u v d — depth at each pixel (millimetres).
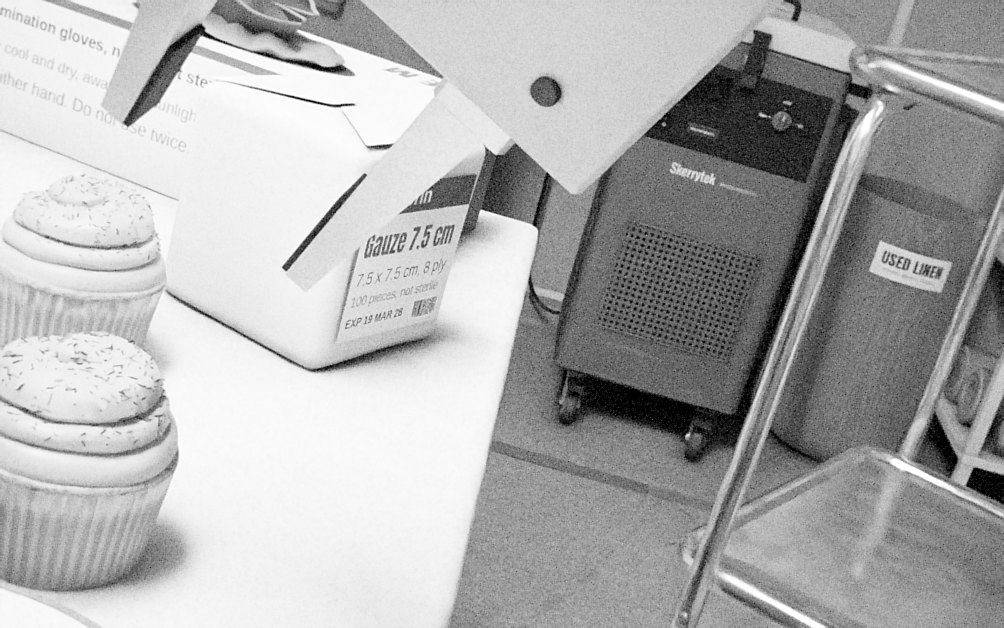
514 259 741
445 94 320
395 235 543
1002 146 2996
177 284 564
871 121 1134
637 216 2575
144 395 365
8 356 364
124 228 476
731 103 2502
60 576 364
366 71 725
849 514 1474
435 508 468
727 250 2581
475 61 296
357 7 2467
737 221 2565
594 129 293
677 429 2846
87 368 364
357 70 721
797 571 1320
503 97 298
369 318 551
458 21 292
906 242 2721
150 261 489
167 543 403
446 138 331
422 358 584
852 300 2788
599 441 2687
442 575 430
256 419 491
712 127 2517
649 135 2529
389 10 297
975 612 1336
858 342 2791
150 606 372
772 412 1204
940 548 1455
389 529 446
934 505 1559
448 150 333
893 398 2825
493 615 2016
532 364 2960
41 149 698
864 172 3034
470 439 524
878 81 1140
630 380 2667
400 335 579
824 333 2829
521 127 300
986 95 1095
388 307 559
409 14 296
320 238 368
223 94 540
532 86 291
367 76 714
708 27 269
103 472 356
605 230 2587
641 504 2483
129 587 377
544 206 3106
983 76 1306
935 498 1579
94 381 358
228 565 401
